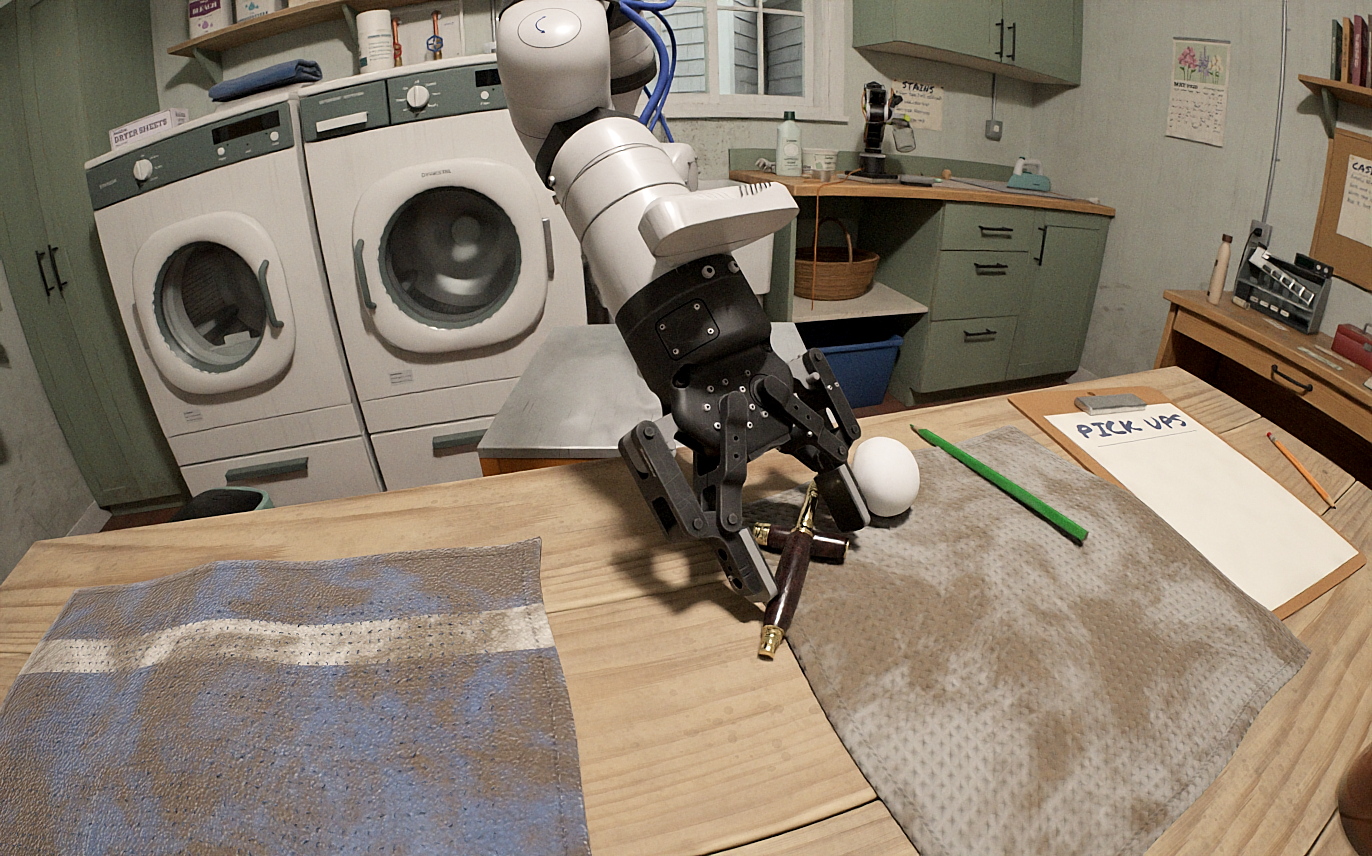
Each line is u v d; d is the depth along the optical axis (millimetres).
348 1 1368
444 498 383
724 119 2080
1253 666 198
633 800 200
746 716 234
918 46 1801
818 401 332
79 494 1543
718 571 316
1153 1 1411
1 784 135
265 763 195
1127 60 1663
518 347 1540
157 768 179
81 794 152
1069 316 2230
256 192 1150
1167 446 393
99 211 1009
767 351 316
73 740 176
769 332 298
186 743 195
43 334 1289
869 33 1879
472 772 205
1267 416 1391
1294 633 207
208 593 285
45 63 892
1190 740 177
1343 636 190
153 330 1175
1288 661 191
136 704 207
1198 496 329
